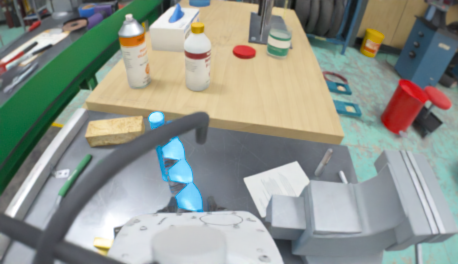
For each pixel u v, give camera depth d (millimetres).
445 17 2458
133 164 431
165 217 151
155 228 127
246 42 858
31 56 732
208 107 566
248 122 537
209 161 450
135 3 937
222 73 682
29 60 719
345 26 3217
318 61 2778
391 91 2451
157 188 399
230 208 381
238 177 427
